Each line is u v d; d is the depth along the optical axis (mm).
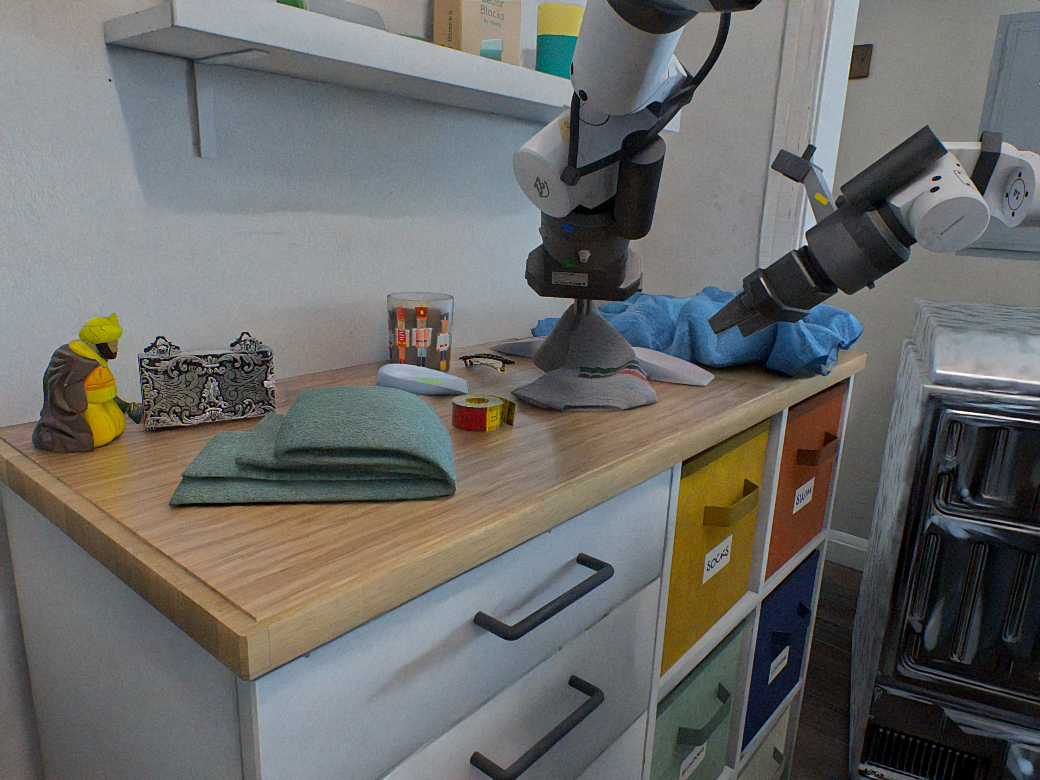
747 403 837
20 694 701
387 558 437
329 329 896
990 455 1259
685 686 900
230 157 759
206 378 661
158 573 416
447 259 1028
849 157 2263
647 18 422
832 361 1101
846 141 2261
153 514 483
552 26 991
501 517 508
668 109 560
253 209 789
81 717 599
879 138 2201
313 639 394
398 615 461
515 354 1042
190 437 637
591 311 839
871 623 1498
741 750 1134
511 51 931
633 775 805
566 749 671
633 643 739
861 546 2432
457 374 910
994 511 1274
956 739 1380
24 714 707
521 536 527
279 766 409
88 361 586
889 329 2273
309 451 509
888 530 1445
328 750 437
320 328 886
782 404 912
